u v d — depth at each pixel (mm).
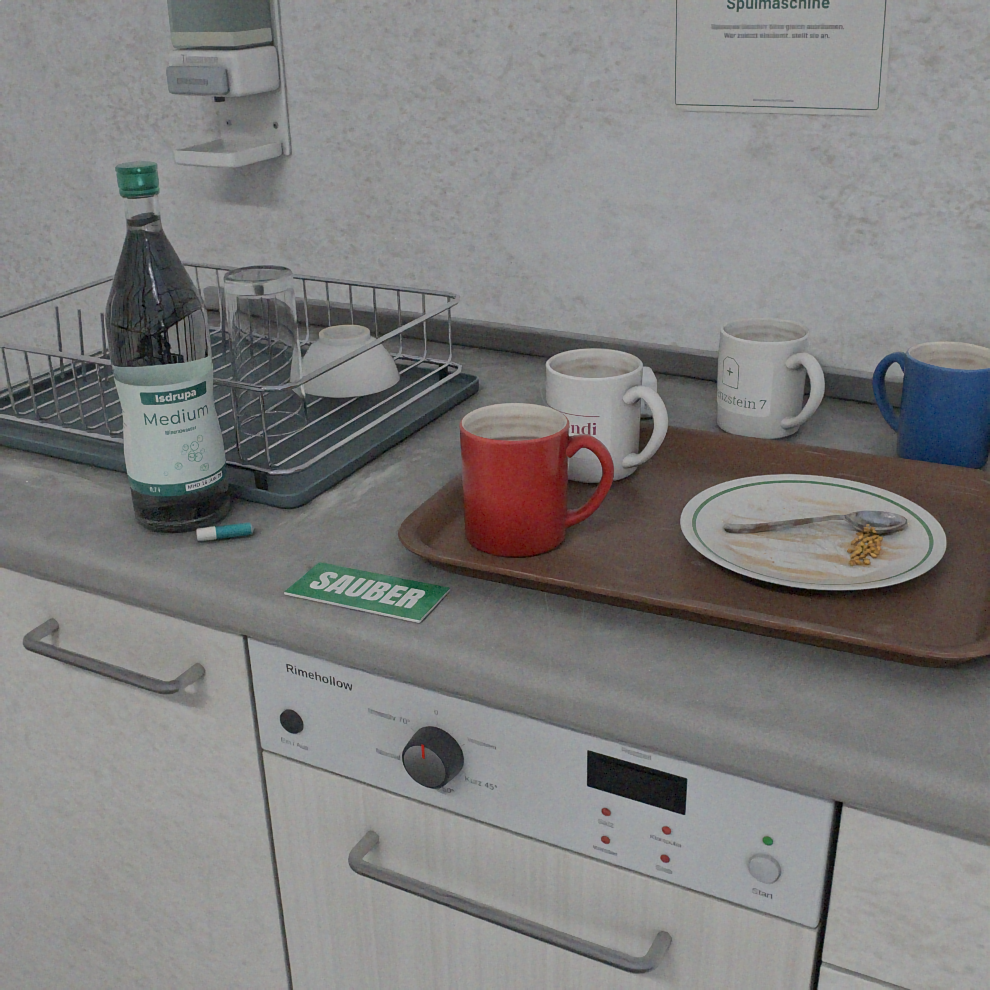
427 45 1299
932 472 1004
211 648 949
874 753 696
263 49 1355
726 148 1193
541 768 832
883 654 777
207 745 998
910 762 687
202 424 952
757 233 1211
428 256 1400
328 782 945
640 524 964
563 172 1283
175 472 949
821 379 1076
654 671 779
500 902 906
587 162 1266
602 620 839
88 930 1207
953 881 716
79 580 960
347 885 983
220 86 1319
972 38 1053
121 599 952
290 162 1439
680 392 1250
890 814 696
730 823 774
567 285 1332
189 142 1498
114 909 1167
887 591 858
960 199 1110
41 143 1614
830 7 1097
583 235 1300
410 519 936
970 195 1104
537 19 1232
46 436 1166
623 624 833
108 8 1477
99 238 1630
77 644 1029
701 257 1248
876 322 1190
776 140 1167
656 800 793
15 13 1549
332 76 1368
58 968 1267
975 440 1036
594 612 849
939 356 1082
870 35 1090
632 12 1184
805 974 796
